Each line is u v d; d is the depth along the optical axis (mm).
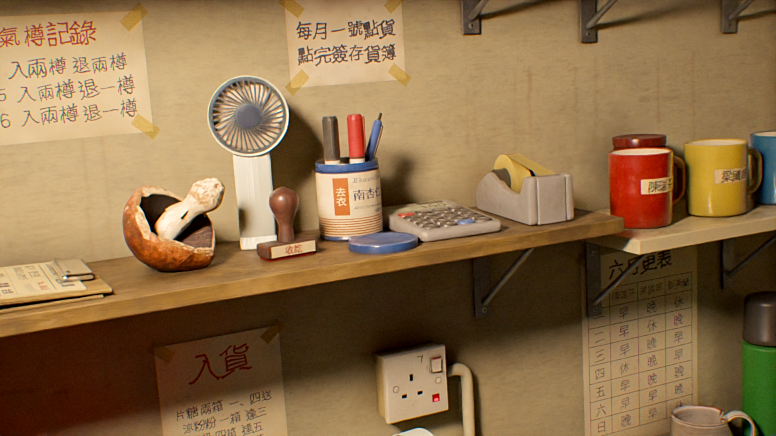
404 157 1253
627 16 1372
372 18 1205
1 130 1040
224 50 1133
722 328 1534
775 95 1514
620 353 1449
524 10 1299
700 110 1453
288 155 1185
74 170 1080
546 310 1383
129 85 1090
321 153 1203
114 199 1103
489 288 1330
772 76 1506
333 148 1113
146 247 986
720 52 1454
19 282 960
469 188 1301
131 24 1082
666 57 1412
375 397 1283
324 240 1137
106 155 1092
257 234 1104
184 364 1163
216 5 1122
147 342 1142
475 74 1281
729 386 1558
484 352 1348
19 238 1065
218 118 1072
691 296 1494
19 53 1037
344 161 1177
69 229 1086
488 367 1354
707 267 1503
